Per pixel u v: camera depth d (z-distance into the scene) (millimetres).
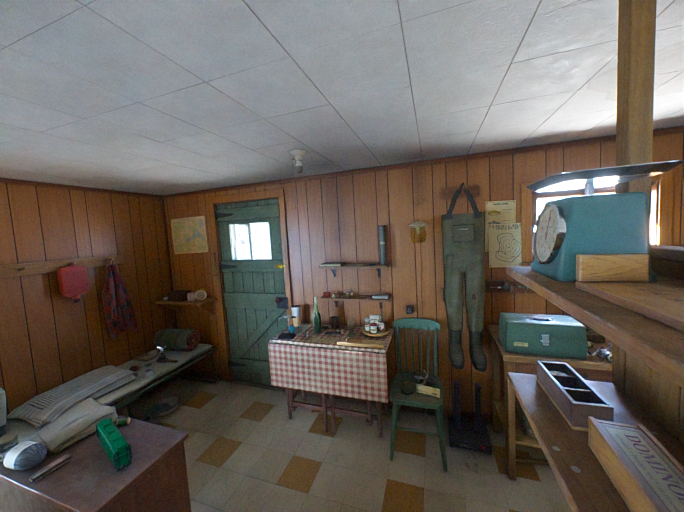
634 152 548
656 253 485
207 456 1952
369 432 2094
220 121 1186
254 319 2794
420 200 2139
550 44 790
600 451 418
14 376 1936
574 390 530
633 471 351
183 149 1525
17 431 1676
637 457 374
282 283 2645
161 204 3027
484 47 786
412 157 1987
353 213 2328
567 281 471
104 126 1169
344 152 1762
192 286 3010
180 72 823
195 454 1976
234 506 1578
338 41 727
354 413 2026
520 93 1084
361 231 2319
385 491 1617
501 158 1934
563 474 405
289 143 1524
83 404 1249
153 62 770
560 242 481
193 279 2996
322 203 2414
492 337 1849
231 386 2849
